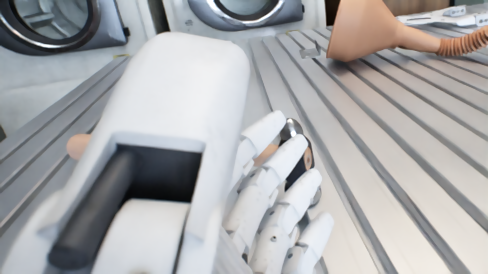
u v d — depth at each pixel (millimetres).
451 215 219
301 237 153
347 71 532
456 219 215
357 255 196
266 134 154
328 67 564
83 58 1230
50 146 382
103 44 1197
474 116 345
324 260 196
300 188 161
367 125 350
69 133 411
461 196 237
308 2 1354
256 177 144
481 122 331
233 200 256
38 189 307
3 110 1216
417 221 232
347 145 316
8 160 359
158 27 1325
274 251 126
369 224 219
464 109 362
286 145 168
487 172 261
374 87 463
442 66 507
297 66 630
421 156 287
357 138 333
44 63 1205
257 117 399
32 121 464
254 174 149
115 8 1167
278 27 1361
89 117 456
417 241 202
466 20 734
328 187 259
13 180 329
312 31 894
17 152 376
